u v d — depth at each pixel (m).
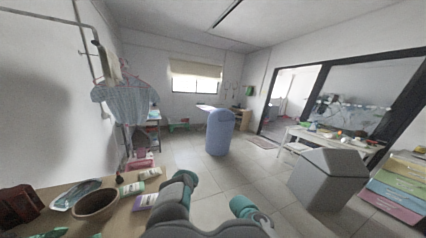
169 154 2.069
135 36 2.382
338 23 1.722
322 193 1.100
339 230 1.057
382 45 1.410
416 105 1.271
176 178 0.110
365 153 1.252
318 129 1.933
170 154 2.071
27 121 0.520
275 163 2.006
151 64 2.665
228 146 2.137
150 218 0.071
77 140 0.833
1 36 0.454
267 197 1.343
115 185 0.550
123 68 2.357
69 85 0.799
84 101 0.955
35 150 0.544
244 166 1.872
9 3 0.489
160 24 2.085
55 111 0.670
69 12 0.862
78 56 0.925
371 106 1.544
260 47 2.832
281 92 6.099
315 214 1.186
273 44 2.624
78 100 0.881
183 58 2.865
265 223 0.106
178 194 0.087
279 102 5.762
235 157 2.109
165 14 1.785
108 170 1.290
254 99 3.279
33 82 0.560
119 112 1.067
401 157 1.113
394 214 1.164
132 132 2.694
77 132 0.840
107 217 0.406
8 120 0.454
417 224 1.153
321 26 1.833
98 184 0.537
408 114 1.315
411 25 1.246
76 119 0.841
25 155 0.501
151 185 0.563
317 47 1.959
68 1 0.861
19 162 0.478
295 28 1.935
